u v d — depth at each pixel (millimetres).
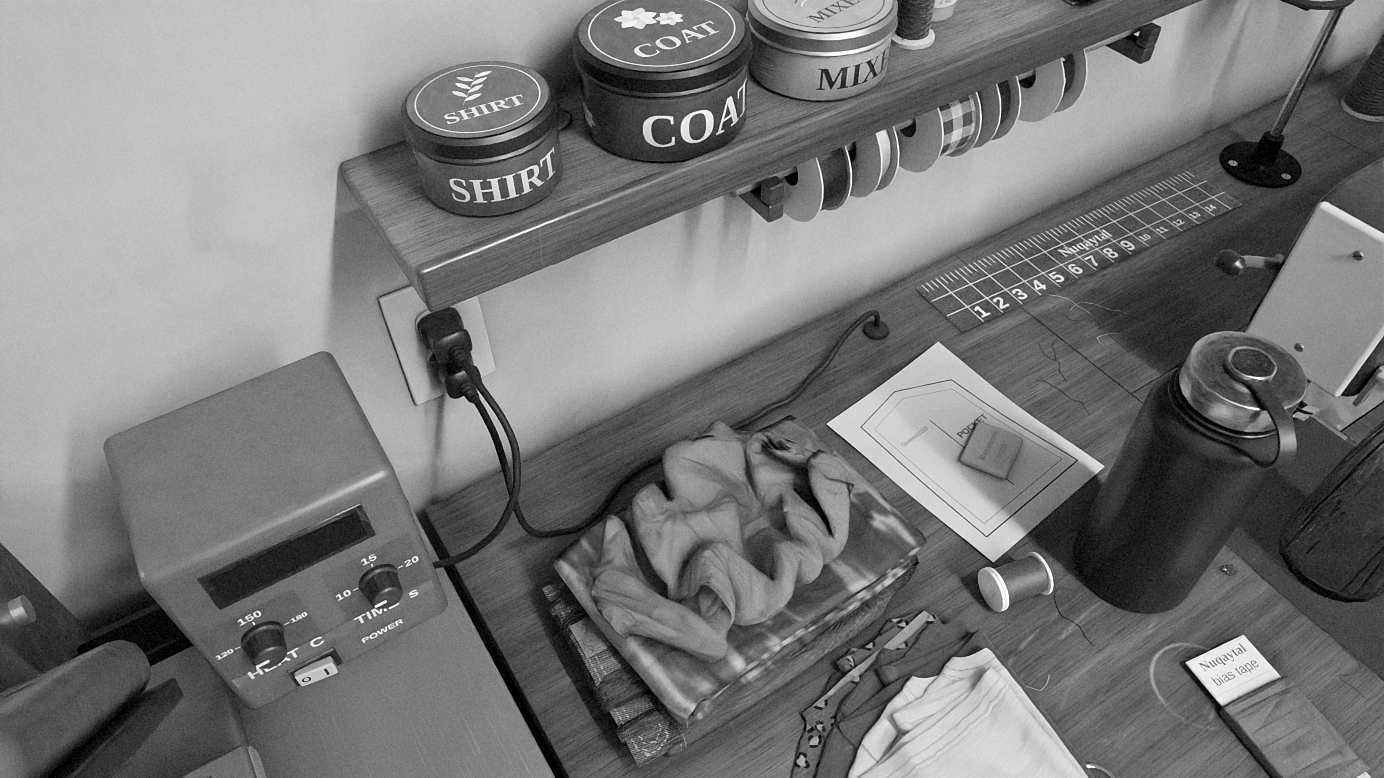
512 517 818
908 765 642
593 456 860
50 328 570
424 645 696
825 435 871
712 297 890
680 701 651
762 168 605
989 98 761
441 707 665
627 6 601
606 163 595
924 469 843
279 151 578
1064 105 822
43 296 556
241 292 624
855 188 758
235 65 534
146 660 446
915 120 755
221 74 533
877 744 665
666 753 681
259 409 531
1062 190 1116
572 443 870
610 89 560
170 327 612
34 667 513
